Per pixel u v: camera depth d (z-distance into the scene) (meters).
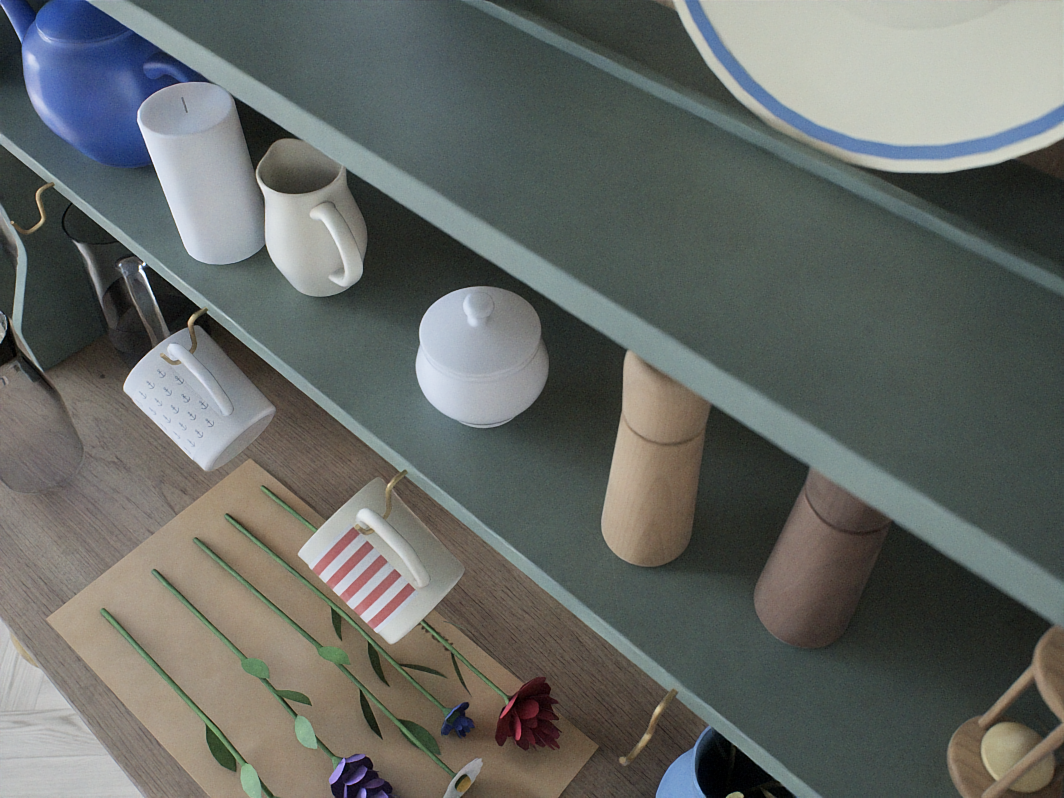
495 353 0.603
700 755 0.711
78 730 1.813
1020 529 0.309
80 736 1.805
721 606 0.572
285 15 0.508
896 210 0.404
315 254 0.691
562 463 0.638
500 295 0.635
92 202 0.808
